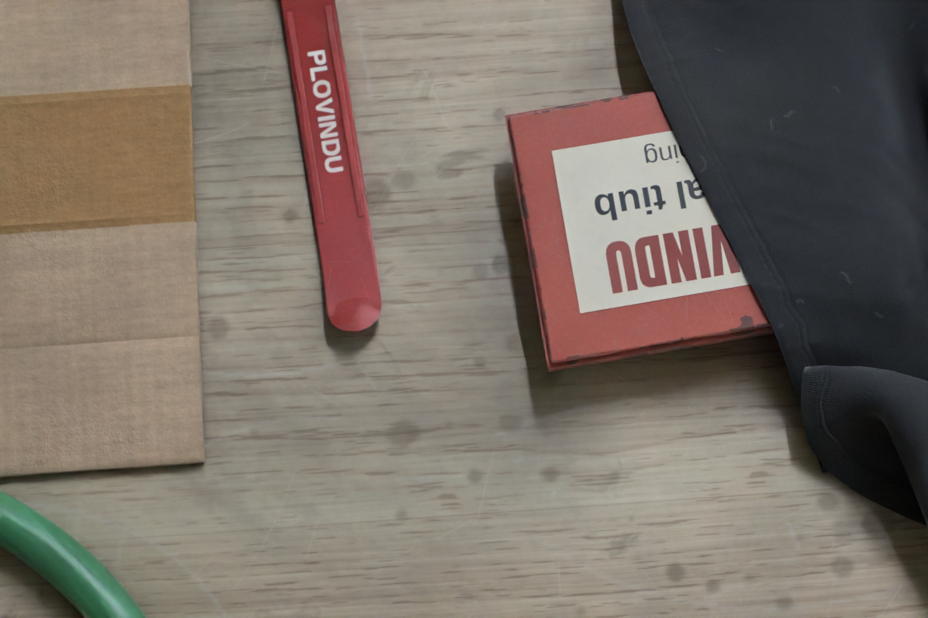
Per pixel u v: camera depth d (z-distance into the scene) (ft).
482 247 2.419
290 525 2.360
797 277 2.323
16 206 2.407
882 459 2.361
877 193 2.347
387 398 2.387
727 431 2.385
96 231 2.403
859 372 2.299
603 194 2.346
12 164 2.416
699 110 2.361
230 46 2.457
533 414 2.386
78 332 2.383
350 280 2.391
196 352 2.380
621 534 2.363
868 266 2.325
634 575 2.355
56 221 2.405
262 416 2.381
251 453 2.374
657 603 2.350
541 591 2.351
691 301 2.327
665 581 2.355
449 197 2.429
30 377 2.373
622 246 2.336
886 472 2.370
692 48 2.382
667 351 2.400
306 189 2.428
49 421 2.364
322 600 2.346
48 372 2.374
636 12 2.414
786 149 2.348
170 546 2.354
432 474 2.372
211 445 2.375
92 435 2.362
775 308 2.320
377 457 2.375
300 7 2.452
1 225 2.403
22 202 2.408
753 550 2.362
